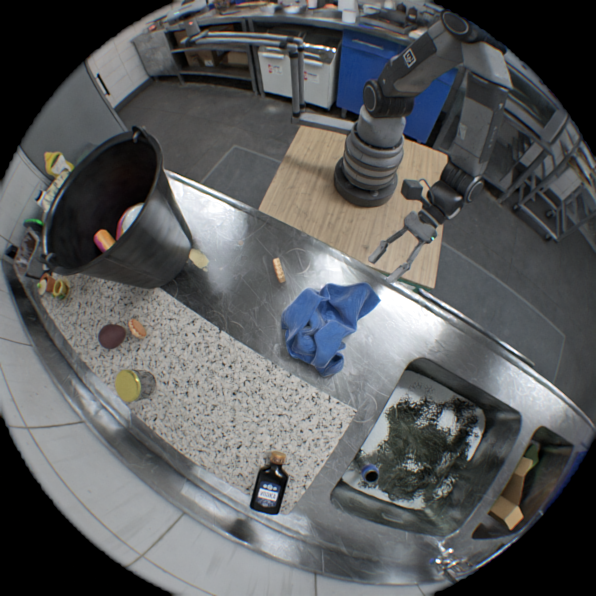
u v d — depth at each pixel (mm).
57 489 174
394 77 364
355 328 529
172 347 551
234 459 493
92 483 273
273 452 479
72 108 554
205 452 496
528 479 601
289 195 800
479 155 285
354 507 496
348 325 538
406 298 570
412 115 1446
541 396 498
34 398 317
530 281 1496
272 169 1709
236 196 1662
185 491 428
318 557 388
